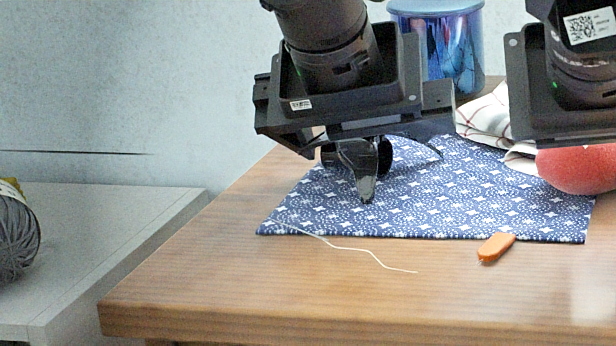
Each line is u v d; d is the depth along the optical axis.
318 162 0.950
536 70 0.771
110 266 1.140
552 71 0.727
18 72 1.339
